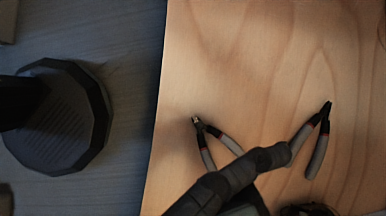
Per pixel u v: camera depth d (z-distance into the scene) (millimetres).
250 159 170
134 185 1305
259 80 343
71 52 1369
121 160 1319
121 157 1318
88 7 1335
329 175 312
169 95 382
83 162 1142
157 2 1238
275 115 338
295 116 329
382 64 279
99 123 1105
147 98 1272
